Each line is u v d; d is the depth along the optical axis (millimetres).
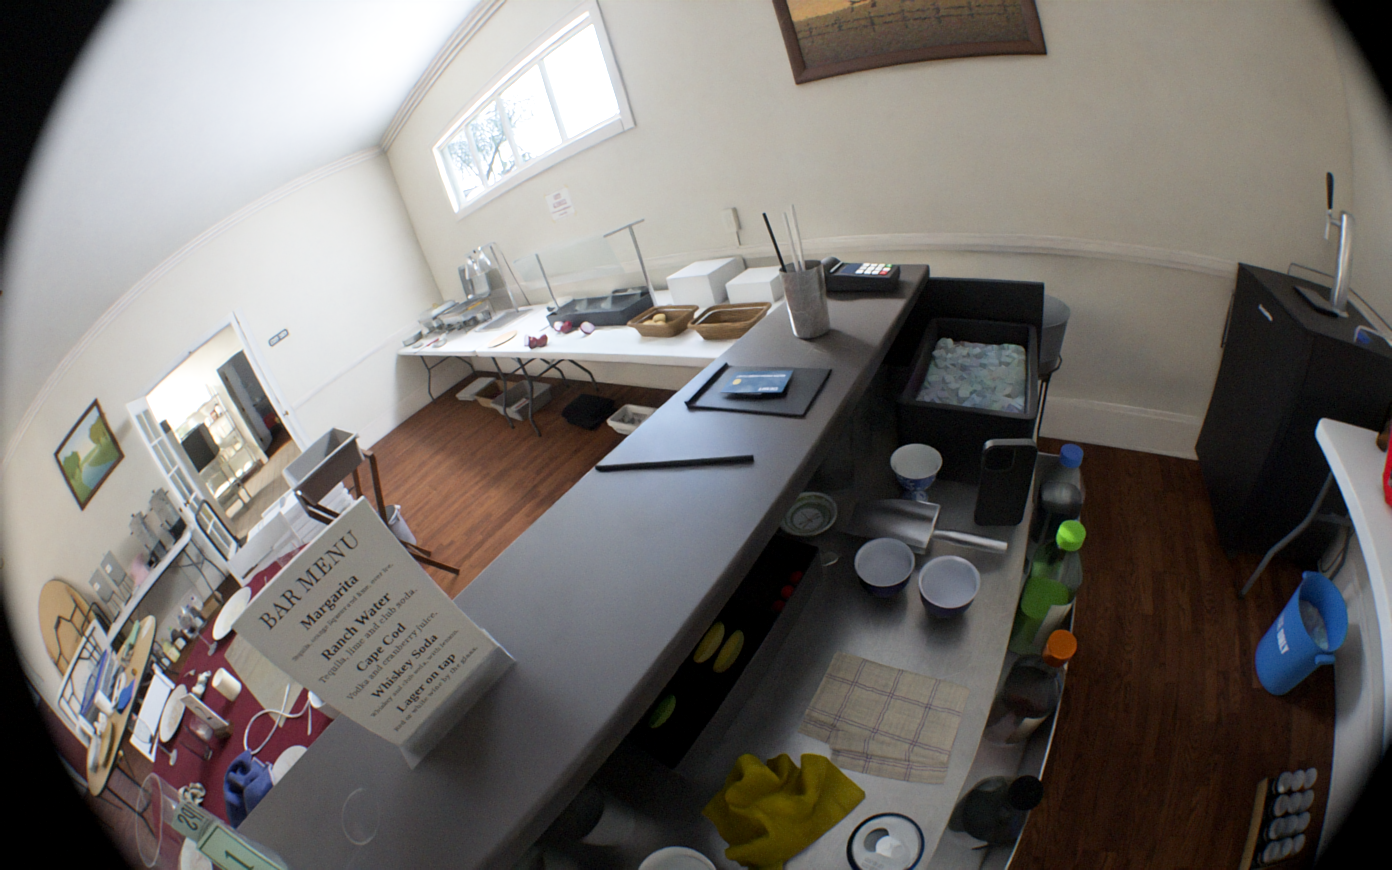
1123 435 1499
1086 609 1071
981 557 553
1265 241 690
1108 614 1018
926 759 358
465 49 2192
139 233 1053
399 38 1705
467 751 250
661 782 412
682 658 321
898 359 1026
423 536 2383
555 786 225
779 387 561
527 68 2136
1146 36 626
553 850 343
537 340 2233
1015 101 1103
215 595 2102
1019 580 501
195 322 2205
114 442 1408
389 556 243
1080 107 967
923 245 1643
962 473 661
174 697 512
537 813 210
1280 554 680
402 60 2019
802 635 543
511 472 2749
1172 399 1276
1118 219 1107
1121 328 1309
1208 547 973
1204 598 851
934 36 1102
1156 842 386
